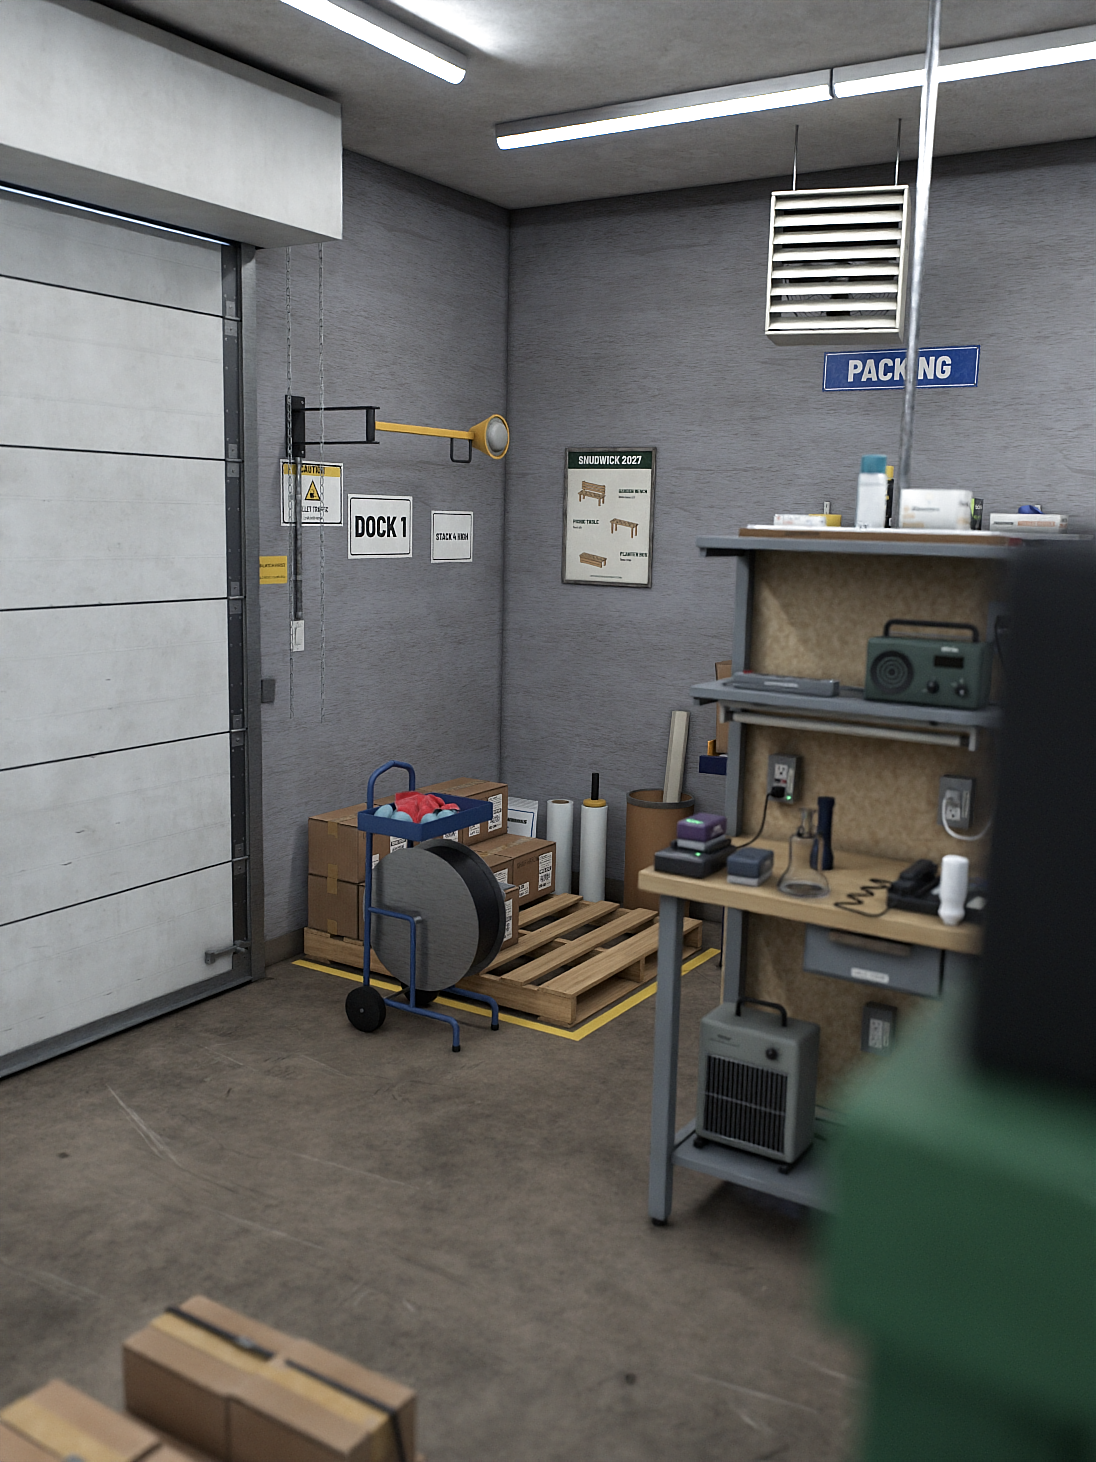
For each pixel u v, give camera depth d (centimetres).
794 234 435.7
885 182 488.0
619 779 583.0
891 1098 48.2
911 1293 46.8
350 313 497.1
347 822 491.7
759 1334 279.2
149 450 416.5
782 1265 305.3
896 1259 46.9
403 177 514.3
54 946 406.1
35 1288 289.3
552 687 595.9
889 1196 46.7
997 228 469.0
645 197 540.7
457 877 417.2
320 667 504.3
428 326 537.3
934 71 298.7
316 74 403.3
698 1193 336.9
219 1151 352.9
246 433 448.2
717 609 546.8
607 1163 351.4
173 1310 214.3
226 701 456.3
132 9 354.1
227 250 434.6
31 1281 291.9
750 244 519.1
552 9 347.0
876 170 489.2
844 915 279.9
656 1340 276.3
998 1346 45.3
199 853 453.3
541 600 593.1
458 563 572.3
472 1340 274.8
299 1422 188.1
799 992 342.8
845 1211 47.7
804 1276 301.0
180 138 369.5
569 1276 298.8
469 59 386.7
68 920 409.5
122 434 407.0
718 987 485.7
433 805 427.2
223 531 446.6
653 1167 318.8
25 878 394.5
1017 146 461.7
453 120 447.1
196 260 424.2
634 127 425.8
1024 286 466.6
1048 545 45.9
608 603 574.6
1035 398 469.4
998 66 363.2
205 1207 324.5
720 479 538.7
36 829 395.9
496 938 431.4
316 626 499.9
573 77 400.3
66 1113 372.7
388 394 520.7
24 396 376.6
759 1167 312.5
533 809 588.3
